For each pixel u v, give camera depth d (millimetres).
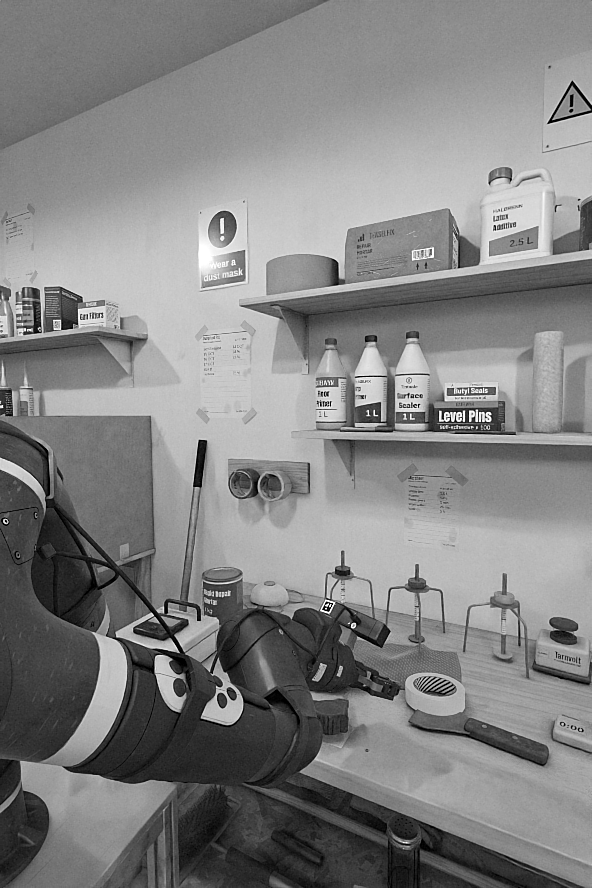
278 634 620
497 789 737
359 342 1398
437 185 1269
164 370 1766
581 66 1100
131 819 802
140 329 1812
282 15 1434
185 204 1675
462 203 1242
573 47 1108
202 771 408
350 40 1359
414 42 1276
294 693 553
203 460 1665
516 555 1228
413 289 1158
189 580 1619
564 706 941
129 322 1837
